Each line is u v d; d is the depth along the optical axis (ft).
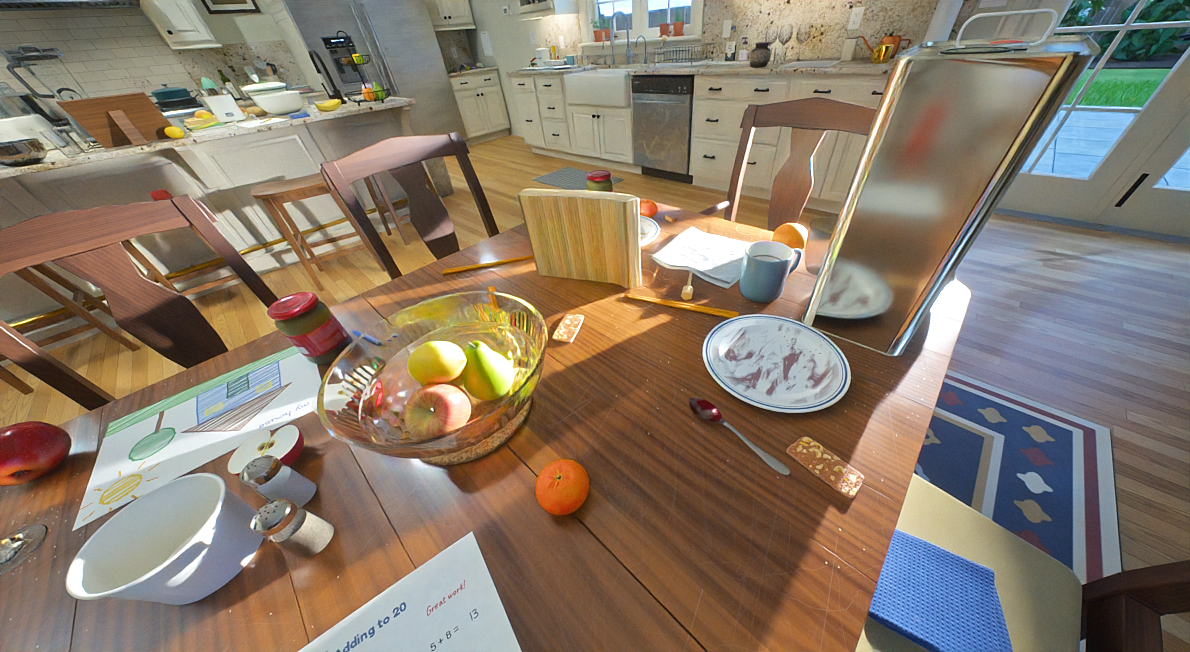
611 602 1.131
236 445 1.701
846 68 6.832
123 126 5.908
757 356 1.867
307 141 8.069
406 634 1.101
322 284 7.817
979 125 1.208
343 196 3.315
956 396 4.397
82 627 1.187
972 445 3.904
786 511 1.299
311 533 1.259
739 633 1.051
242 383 2.028
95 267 2.508
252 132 6.808
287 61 13.104
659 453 1.512
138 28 10.709
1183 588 1.516
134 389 5.655
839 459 1.419
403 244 9.106
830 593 1.107
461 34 16.675
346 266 8.397
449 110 15.609
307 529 1.245
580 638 1.070
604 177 3.191
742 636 1.046
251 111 7.875
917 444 1.457
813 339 1.897
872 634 1.709
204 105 11.290
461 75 15.654
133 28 10.651
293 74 13.342
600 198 2.149
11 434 1.561
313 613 1.169
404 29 13.418
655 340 2.056
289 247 8.554
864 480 1.362
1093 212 7.170
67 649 1.144
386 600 1.173
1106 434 3.885
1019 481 3.581
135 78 11.011
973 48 1.256
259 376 2.064
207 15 11.512
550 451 1.558
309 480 1.481
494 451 1.579
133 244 6.888
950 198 1.355
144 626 1.176
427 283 2.749
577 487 1.295
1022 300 5.688
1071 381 4.458
